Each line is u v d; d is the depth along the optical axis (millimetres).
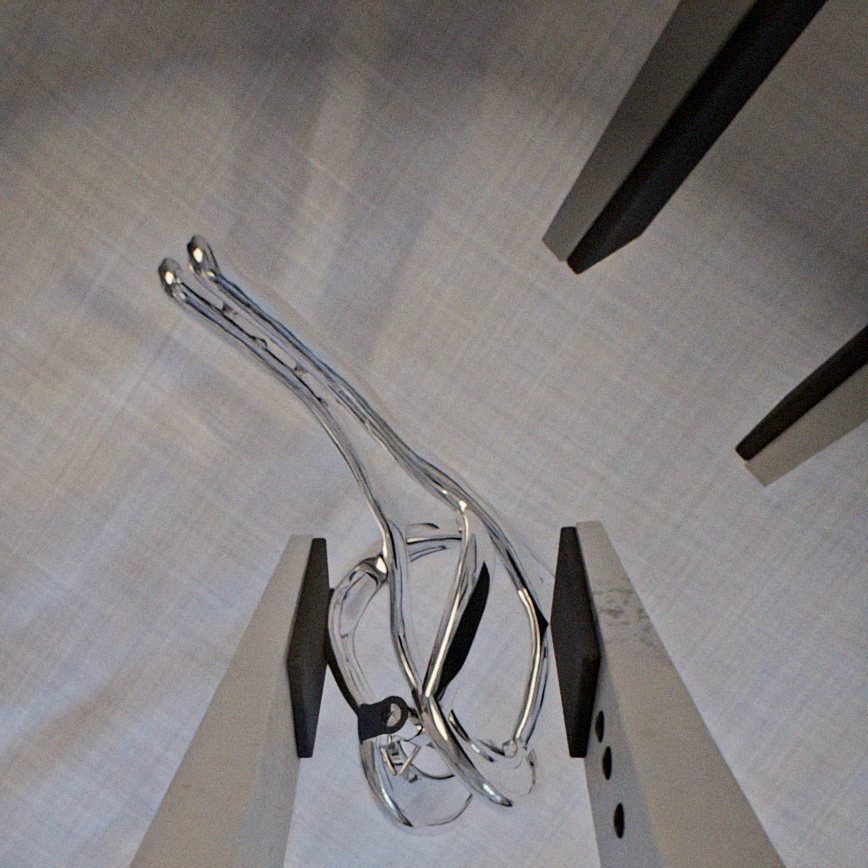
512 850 258
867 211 257
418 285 259
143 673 260
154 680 260
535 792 137
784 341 257
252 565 260
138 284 260
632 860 92
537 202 258
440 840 259
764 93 257
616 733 100
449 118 259
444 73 259
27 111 261
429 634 259
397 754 132
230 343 116
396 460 135
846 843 257
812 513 257
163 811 91
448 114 259
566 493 258
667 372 258
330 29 259
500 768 133
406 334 259
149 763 260
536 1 258
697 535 258
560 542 133
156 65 260
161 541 260
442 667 122
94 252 261
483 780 123
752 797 257
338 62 259
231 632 260
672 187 104
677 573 258
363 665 259
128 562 261
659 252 258
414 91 259
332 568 259
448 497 138
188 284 109
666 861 81
